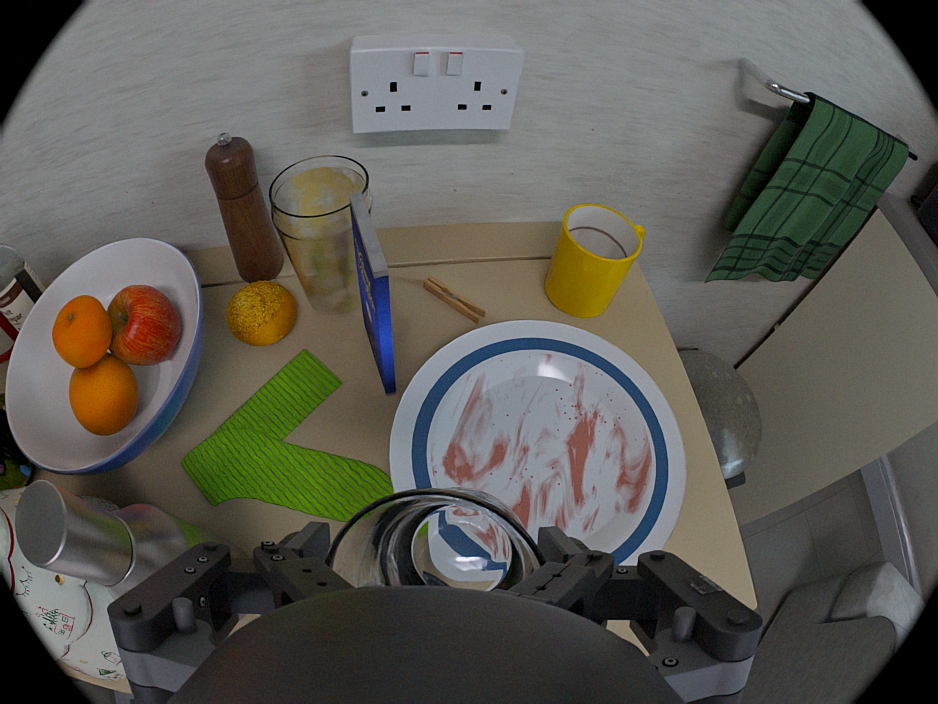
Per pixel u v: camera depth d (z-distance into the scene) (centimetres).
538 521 35.5
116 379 31.0
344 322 45.5
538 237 55.0
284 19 29.1
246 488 35.2
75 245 41.4
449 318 47.1
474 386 40.9
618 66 38.5
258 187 38.9
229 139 33.5
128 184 37.8
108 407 30.0
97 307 29.0
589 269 42.3
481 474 37.2
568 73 38.9
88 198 37.0
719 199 56.9
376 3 30.0
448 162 46.8
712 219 60.5
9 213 32.7
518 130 44.4
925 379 50.6
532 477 37.5
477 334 42.6
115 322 32.5
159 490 33.7
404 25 32.4
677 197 55.9
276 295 42.4
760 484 98.5
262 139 39.1
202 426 37.7
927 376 50.1
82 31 21.5
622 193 54.3
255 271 45.0
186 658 6.2
